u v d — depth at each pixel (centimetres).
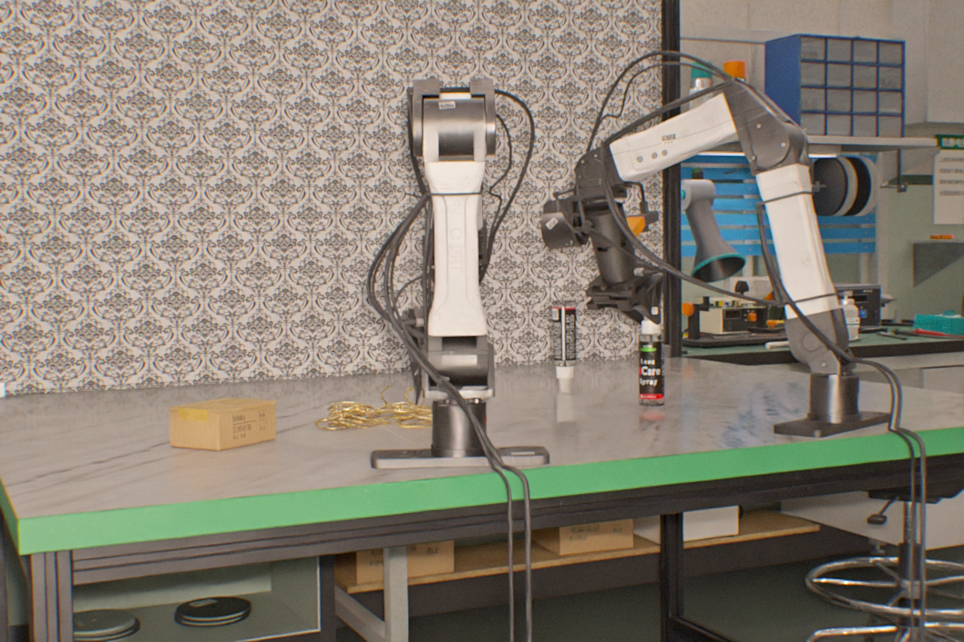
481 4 249.3
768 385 213.2
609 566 371.5
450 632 331.7
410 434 163.5
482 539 355.0
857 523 352.3
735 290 375.8
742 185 379.0
